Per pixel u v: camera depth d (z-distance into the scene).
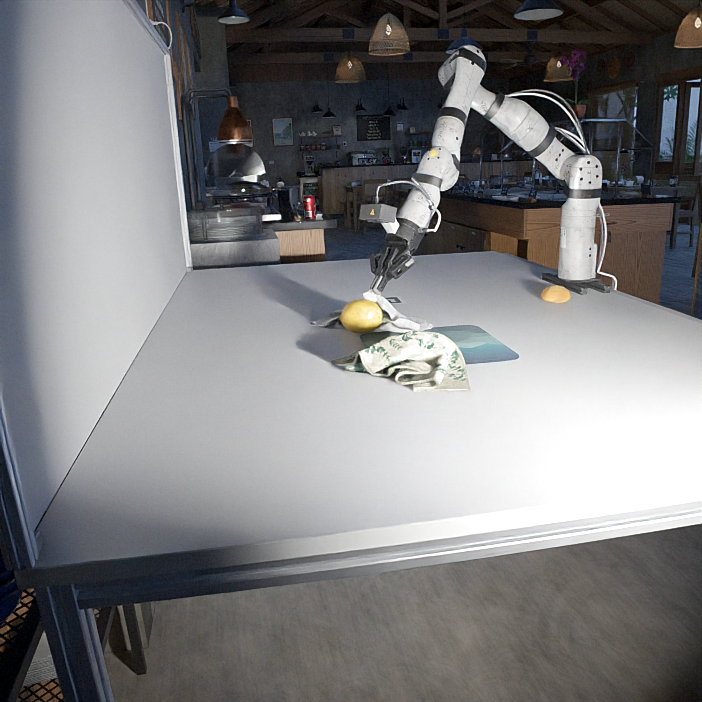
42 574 0.571
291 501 0.672
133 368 1.151
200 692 1.352
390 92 14.913
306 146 14.754
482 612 1.568
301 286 1.863
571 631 1.485
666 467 0.706
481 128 15.569
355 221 10.459
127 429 0.877
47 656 0.990
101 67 1.102
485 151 15.758
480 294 1.655
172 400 0.982
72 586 0.592
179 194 2.154
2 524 0.551
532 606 1.579
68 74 0.886
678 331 1.243
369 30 9.130
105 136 1.101
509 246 4.407
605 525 0.682
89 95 1.003
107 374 0.990
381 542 0.621
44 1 0.789
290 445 0.808
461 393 0.962
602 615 1.532
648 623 1.493
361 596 1.650
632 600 1.577
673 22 9.352
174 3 4.190
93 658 0.628
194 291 1.860
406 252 1.315
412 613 1.577
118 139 1.213
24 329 0.653
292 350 1.222
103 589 0.607
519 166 13.441
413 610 1.588
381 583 1.698
